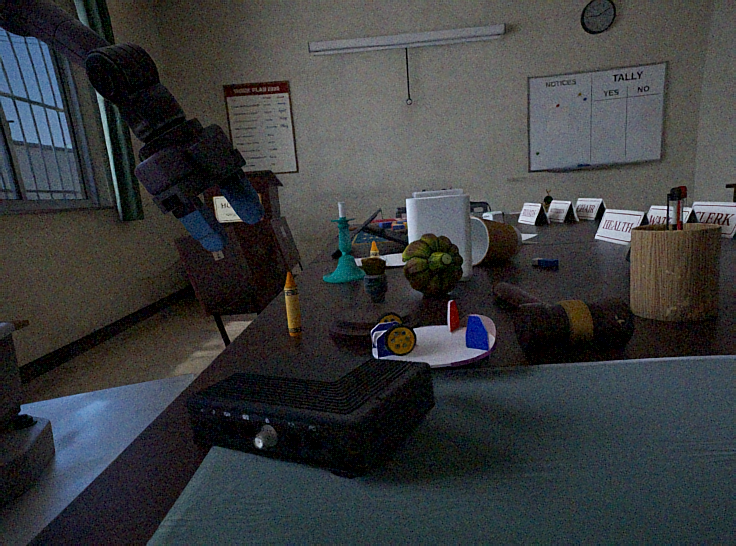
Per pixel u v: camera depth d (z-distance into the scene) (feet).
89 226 11.743
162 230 15.439
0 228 9.222
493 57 16.486
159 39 16.510
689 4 16.212
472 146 16.959
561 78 16.516
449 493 0.925
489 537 0.809
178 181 1.677
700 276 1.823
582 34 16.349
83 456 2.232
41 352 9.943
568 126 16.762
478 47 16.441
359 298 2.660
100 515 0.965
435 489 0.940
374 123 16.873
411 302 2.472
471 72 16.569
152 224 14.821
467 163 17.054
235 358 1.814
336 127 16.912
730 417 1.149
